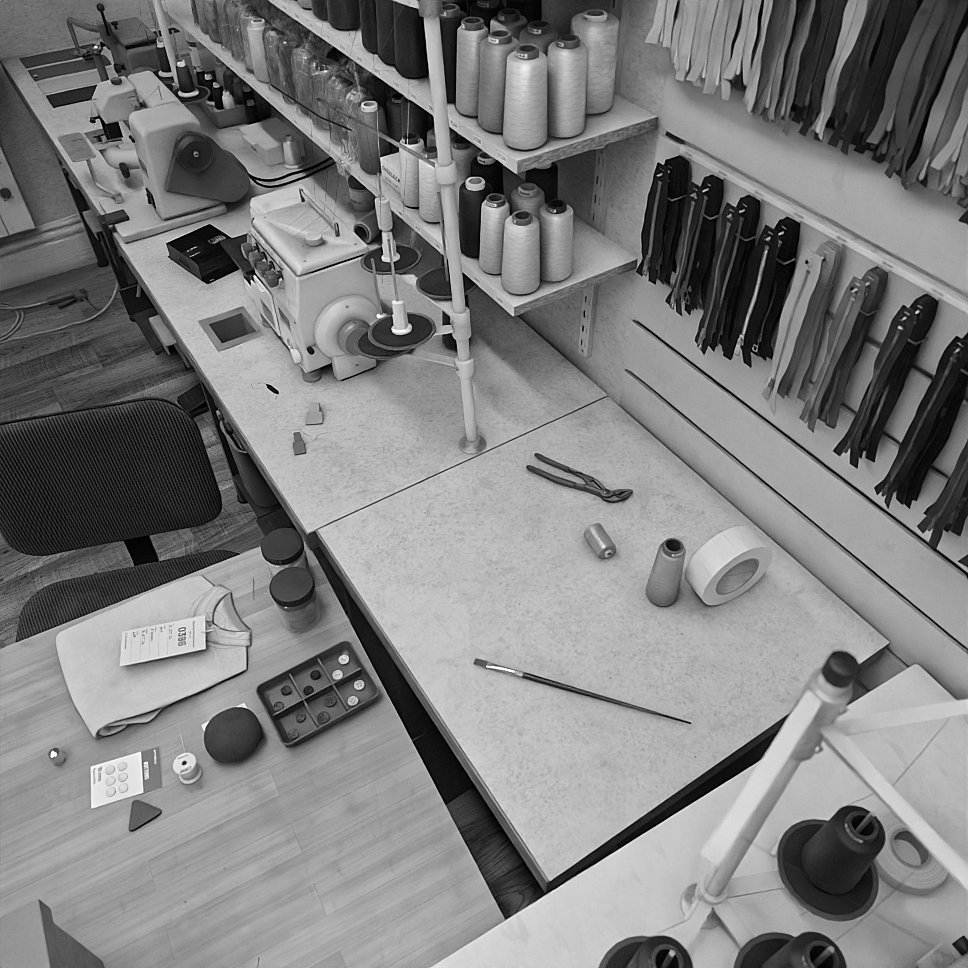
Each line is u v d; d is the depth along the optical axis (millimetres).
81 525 1553
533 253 1205
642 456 1432
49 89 2544
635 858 968
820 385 1031
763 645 1173
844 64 869
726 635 1185
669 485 1385
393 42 1263
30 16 2709
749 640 1179
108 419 1426
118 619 1269
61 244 3184
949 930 912
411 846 1049
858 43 849
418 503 1365
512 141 1078
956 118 783
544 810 1018
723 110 1048
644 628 1194
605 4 1173
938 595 1069
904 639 1152
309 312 1469
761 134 1014
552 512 1348
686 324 1276
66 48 2780
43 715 1179
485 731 1089
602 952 901
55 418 1418
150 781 1109
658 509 1349
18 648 1255
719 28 961
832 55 876
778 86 929
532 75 1017
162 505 1569
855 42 830
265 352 1644
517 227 1178
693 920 873
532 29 1068
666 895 940
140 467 1502
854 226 955
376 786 1102
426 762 1607
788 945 760
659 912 928
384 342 1260
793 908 929
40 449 1425
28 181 3005
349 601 1444
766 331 1111
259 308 1668
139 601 1293
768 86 944
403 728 1158
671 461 1423
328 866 1034
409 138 1377
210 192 1946
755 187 1052
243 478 1982
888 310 962
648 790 1033
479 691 1129
